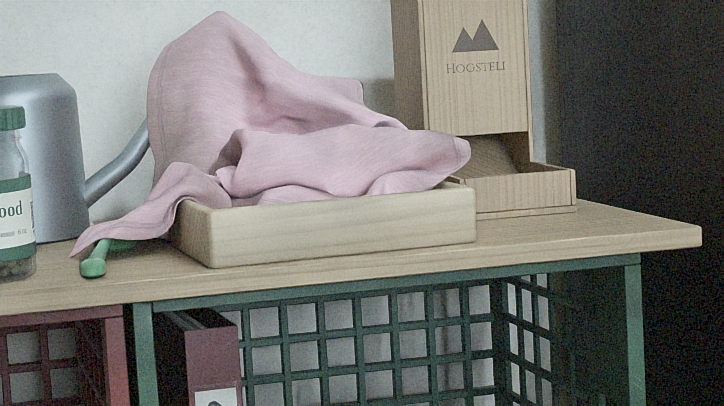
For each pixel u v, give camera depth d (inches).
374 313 53.57
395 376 51.23
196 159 44.24
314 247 38.43
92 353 43.81
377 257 38.32
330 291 39.40
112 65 50.56
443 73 46.97
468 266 38.91
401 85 49.21
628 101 47.77
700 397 44.86
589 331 44.59
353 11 52.48
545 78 54.46
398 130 42.08
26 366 48.11
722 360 43.43
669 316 46.32
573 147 52.05
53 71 50.09
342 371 50.75
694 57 43.54
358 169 42.06
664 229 40.27
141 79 50.84
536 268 40.79
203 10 51.17
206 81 44.85
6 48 49.66
